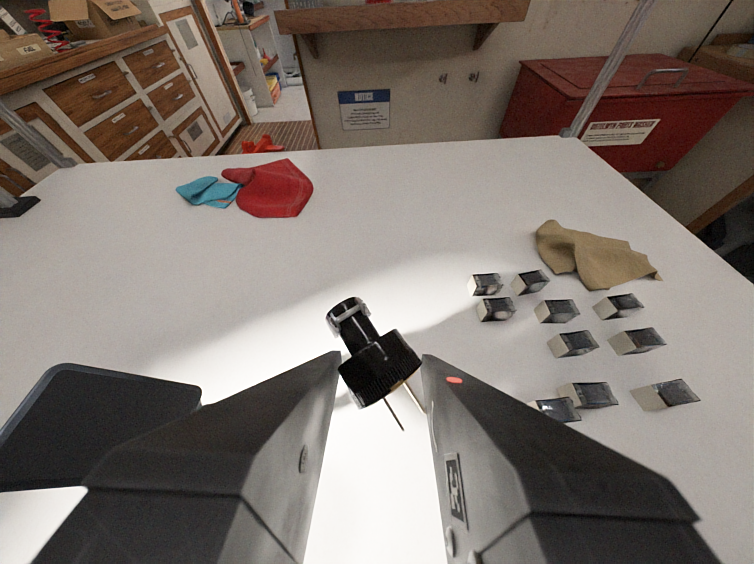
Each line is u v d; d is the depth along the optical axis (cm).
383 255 39.5
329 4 80.4
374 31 85.7
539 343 29.8
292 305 34.4
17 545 20.9
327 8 67.0
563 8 81.8
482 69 94.6
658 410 25.1
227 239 43.2
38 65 109.5
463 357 29.1
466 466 6.1
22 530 21.4
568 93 66.3
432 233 42.2
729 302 32.1
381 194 49.6
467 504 5.9
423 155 58.6
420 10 67.5
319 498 22.0
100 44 134.5
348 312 11.7
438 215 45.0
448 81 97.5
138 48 159.3
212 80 231.0
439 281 36.0
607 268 35.5
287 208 45.9
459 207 46.2
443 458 8.1
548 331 30.7
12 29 115.6
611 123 70.7
